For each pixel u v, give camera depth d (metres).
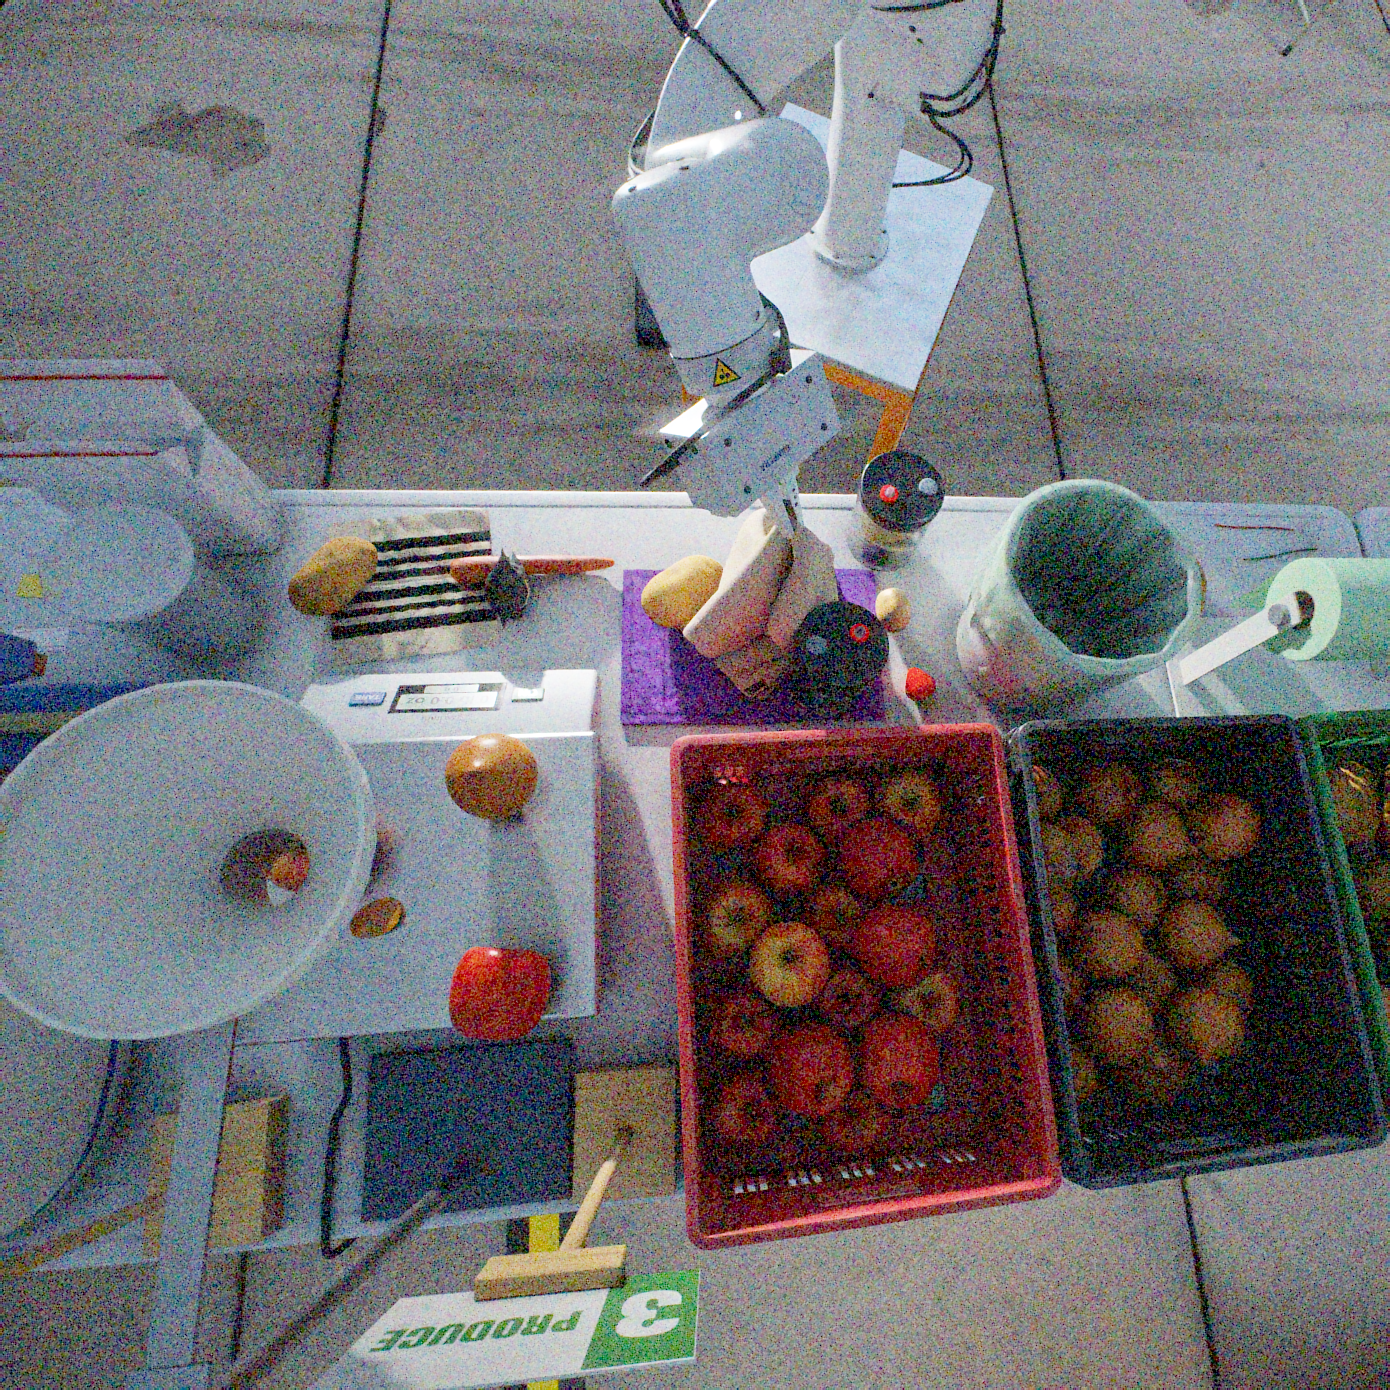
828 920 0.739
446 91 1.961
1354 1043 0.695
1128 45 2.437
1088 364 2.036
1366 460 2.099
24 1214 0.578
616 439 1.757
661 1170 0.694
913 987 0.733
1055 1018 0.653
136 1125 0.668
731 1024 0.700
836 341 1.082
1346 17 2.673
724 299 0.513
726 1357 1.302
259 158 1.819
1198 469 1.996
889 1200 0.612
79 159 1.744
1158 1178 0.629
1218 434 2.040
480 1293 0.369
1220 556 1.021
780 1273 1.350
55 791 0.342
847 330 1.091
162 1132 0.642
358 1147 0.690
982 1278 1.398
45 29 1.832
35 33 1.825
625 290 1.874
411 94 1.941
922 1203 0.599
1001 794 0.701
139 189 1.746
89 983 0.325
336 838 0.378
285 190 1.805
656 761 0.830
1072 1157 0.624
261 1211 0.638
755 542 0.750
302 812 0.393
